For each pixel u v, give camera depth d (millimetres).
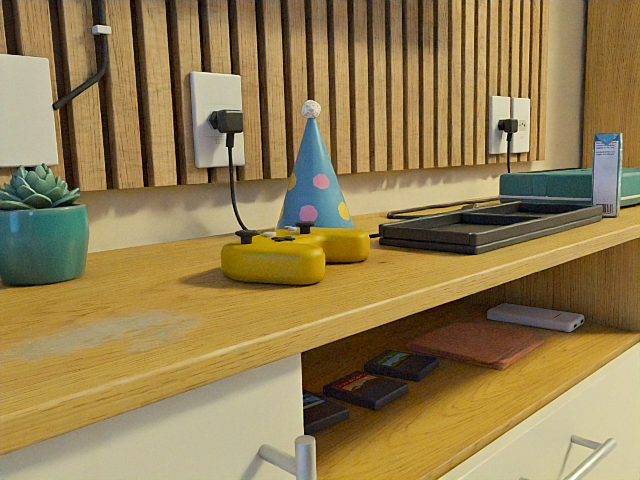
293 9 870
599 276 974
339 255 581
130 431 316
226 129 759
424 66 1097
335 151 959
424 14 1084
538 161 1507
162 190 782
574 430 733
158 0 722
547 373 779
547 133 1528
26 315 427
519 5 1315
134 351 340
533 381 754
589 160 1638
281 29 858
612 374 809
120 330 379
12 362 328
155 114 731
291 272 488
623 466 869
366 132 1001
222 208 850
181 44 748
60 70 665
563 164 1608
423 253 628
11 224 509
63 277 535
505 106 1292
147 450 324
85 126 673
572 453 734
